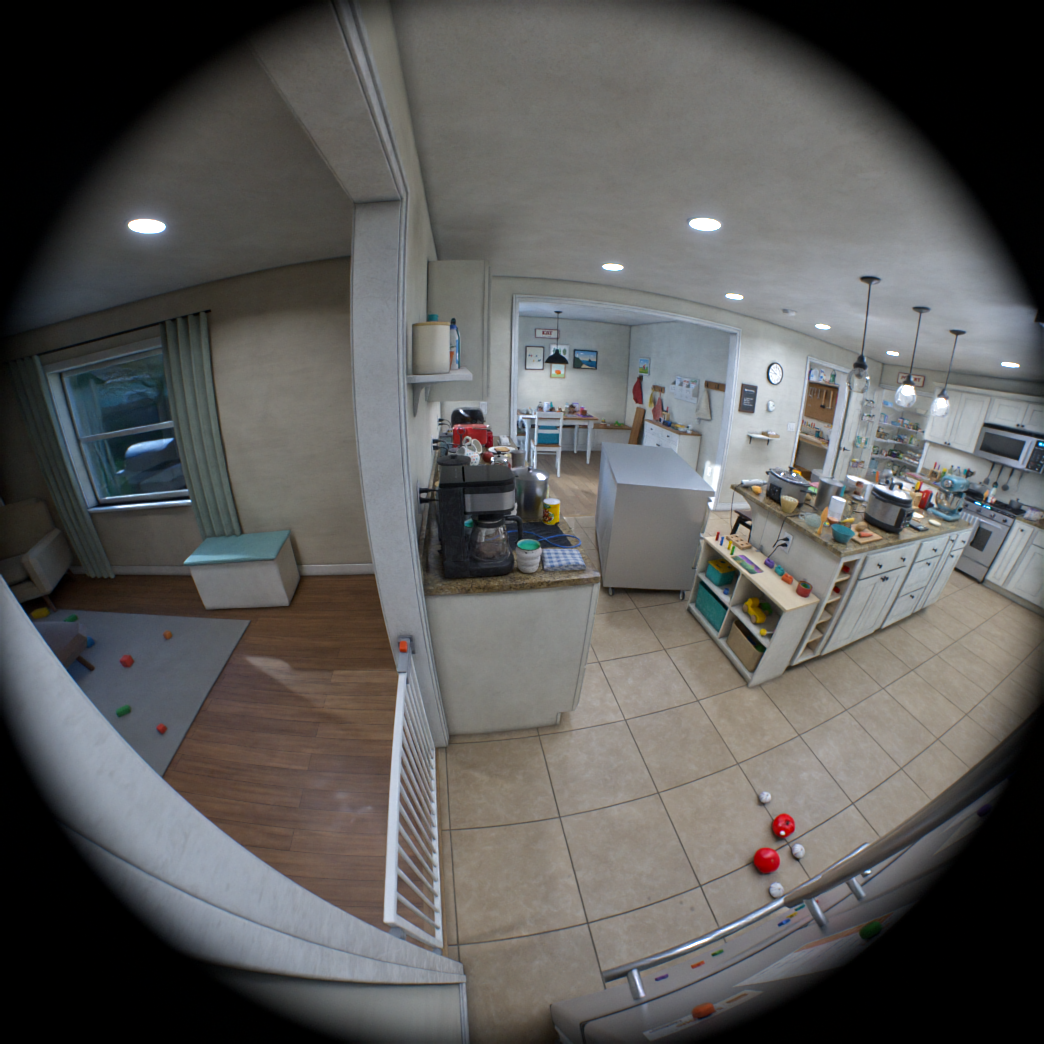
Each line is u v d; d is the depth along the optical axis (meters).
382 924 0.778
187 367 1.922
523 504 1.753
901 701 1.464
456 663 1.424
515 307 3.104
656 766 1.435
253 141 0.639
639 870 0.984
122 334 1.746
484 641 1.398
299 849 0.966
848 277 1.445
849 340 3.145
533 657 1.474
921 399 4.625
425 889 0.916
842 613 1.699
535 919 0.837
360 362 0.879
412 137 0.749
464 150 0.891
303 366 2.223
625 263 2.290
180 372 1.938
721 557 2.417
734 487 2.374
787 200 0.917
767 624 1.868
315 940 0.154
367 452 0.978
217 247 1.304
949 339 1.814
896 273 1.167
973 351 1.861
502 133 0.797
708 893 0.858
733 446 4.050
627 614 2.551
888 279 1.268
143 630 1.881
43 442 1.744
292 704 1.652
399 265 0.796
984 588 2.386
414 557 1.135
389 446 0.983
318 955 0.142
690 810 1.197
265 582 2.316
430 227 1.594
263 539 2.456
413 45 0.436
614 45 0.435
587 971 0.672
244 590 2.287
